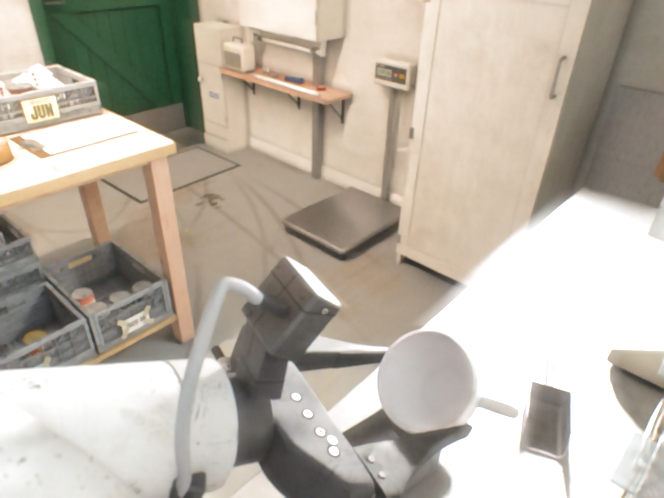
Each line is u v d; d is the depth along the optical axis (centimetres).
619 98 203.9
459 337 83.2
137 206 301.7
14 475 15.9
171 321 195.6
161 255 184.0
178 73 392.1
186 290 194.5
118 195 312.8
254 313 28.6
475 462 63.9
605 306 91.2
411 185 230.7
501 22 176.2
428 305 231.8
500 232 209.4
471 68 190.2
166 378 26.6
